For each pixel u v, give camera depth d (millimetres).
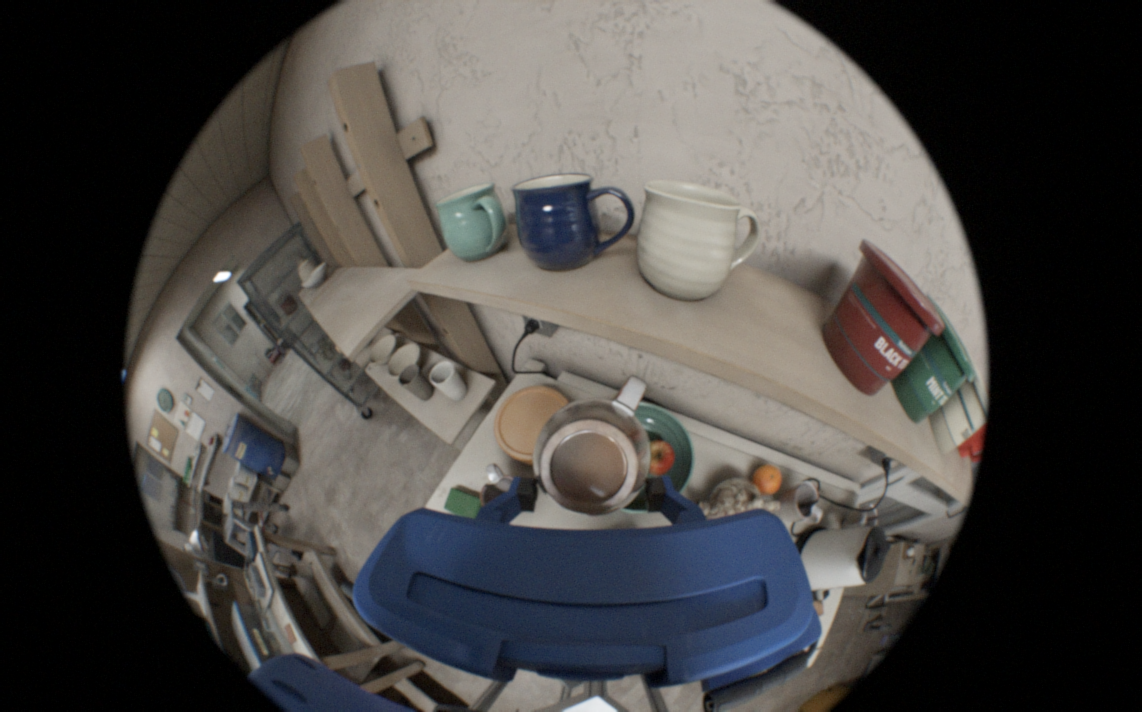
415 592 61
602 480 117
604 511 111
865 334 88
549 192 171
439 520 100
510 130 241
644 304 202
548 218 191
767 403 392
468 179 346
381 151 258
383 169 287
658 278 185
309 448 1695
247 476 950
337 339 360
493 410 652
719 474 458
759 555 59
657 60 90
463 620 53
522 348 758
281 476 1346
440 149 300
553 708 171
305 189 415
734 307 188
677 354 178
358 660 333
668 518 119
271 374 2950
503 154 282
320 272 650
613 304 206
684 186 163
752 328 170
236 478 796
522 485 140
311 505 1309
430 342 1048
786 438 418
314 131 252
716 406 495
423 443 1613
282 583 517
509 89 178
